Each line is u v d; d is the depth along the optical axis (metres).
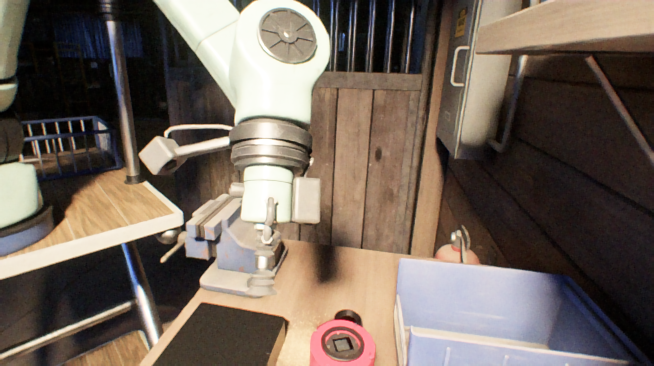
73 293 1.881
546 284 0.477
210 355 0.428
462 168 1.280
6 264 0.524
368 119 1.629
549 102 0.663
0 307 1.764
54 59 7.311
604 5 0.201
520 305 0.491
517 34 0.332
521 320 0.497
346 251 0.746
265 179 0.255
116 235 0.623
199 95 1.770
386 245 1.803
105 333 1.616
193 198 2.046
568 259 0.559
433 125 1.521
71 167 0.932
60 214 0.682
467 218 1.155
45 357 1.480
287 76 0.257
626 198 0.446
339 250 0.749
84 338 1.584
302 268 0.681
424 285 0.506
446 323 0.518
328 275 0.661
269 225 0.243
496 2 0.849
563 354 0.341
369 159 1.687
